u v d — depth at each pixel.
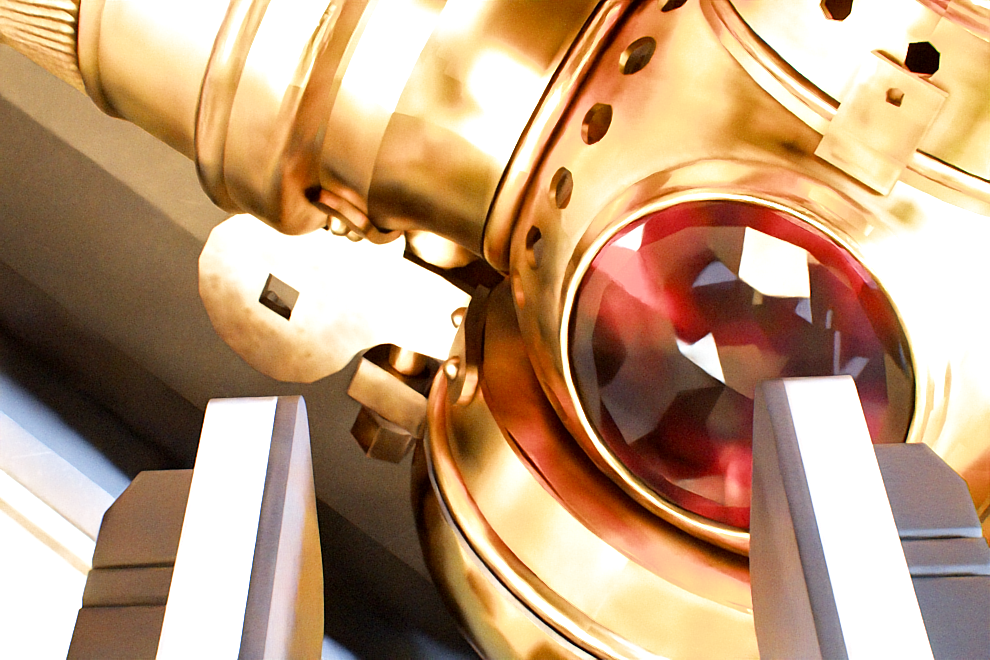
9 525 0.758
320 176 0.204
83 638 0.133
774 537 0.144
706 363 0.179
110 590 0.137
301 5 0.186
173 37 0.195
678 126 0.180
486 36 0.191
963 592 0.133
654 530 0.200
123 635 0.133
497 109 0.192
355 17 0.189
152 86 0.200
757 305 0.175
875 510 0.134
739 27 0.178
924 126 0.168
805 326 0.174
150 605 0.136
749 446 0.181
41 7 0.202
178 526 0.142
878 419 0.177
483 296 0.219
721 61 0.180
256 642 0.125
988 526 0.191
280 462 0.142
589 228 0.184
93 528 0.217
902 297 0.172
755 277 0.175
